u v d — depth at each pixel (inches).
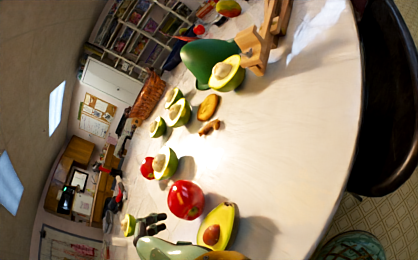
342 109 6.20
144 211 21.26
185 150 17.82
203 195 11.13
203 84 20.23
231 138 12.57
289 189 7.35
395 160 3.32
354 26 5.71
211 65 16.87
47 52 39.20
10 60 16.66
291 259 5.43
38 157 67.39
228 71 12.78
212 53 16.34
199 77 19.09
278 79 10.69
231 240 7.40
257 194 8.80
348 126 5.73
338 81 6.67
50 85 57.83
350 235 14.79
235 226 7.66
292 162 7.82
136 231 5.53
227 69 12.70
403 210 9.44
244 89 13.55
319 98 7.56
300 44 9.78
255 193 8.94
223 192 11.01
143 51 98.51
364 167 6.10
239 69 12.12
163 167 16.05
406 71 2.80
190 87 24.59
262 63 10.19
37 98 47.98
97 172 136.15
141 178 27.59
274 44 11.52
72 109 114.01
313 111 7.69
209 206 11.51
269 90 11.09
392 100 4.50
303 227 5.85
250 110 12.00
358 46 5.57
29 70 31.45
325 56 7.70
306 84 8.56
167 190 17.75
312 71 8.38
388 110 4.91
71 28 47.91
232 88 13.30
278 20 10.53
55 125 89.07
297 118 8.47
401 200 10.63
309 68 8.63
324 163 6.31
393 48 3.67
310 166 6.88
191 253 3.64
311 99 8.00
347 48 6.28
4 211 21.97
